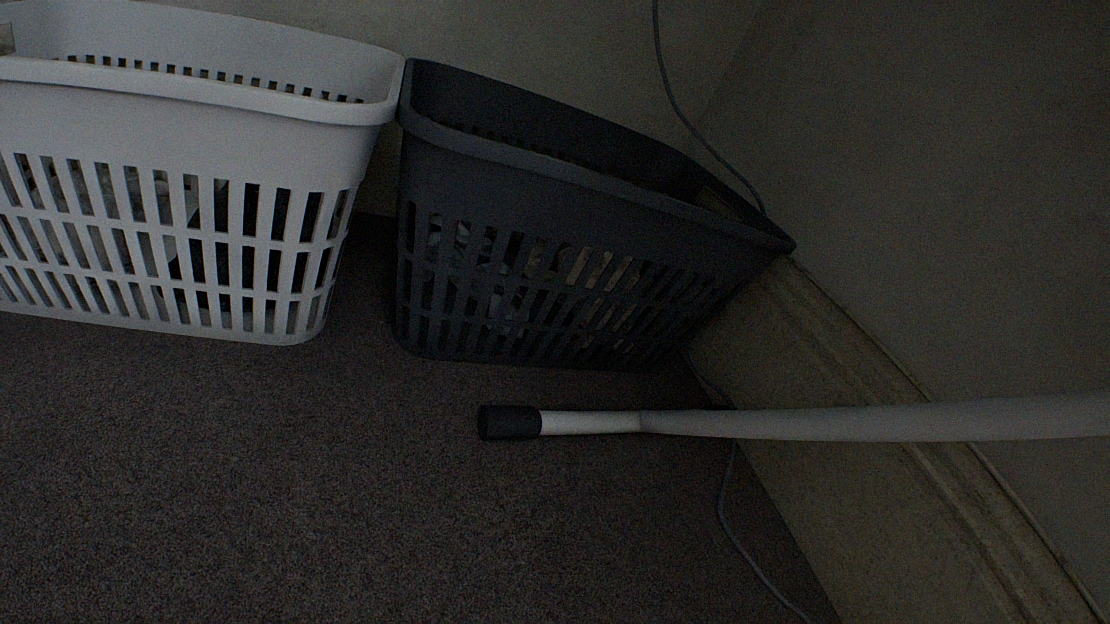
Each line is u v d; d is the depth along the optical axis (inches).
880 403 14.42
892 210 15.30
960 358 12.36
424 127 10.25
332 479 11.65
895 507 13.04
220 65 15.46
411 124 10.38
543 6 19.90
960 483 11.31
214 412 11.36
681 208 13.86
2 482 6.30
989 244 11.63
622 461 16.94
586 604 11.60
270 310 15.37
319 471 11.65
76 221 8.47
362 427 13.51
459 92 20.39
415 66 18.08
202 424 10.87
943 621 10.23
